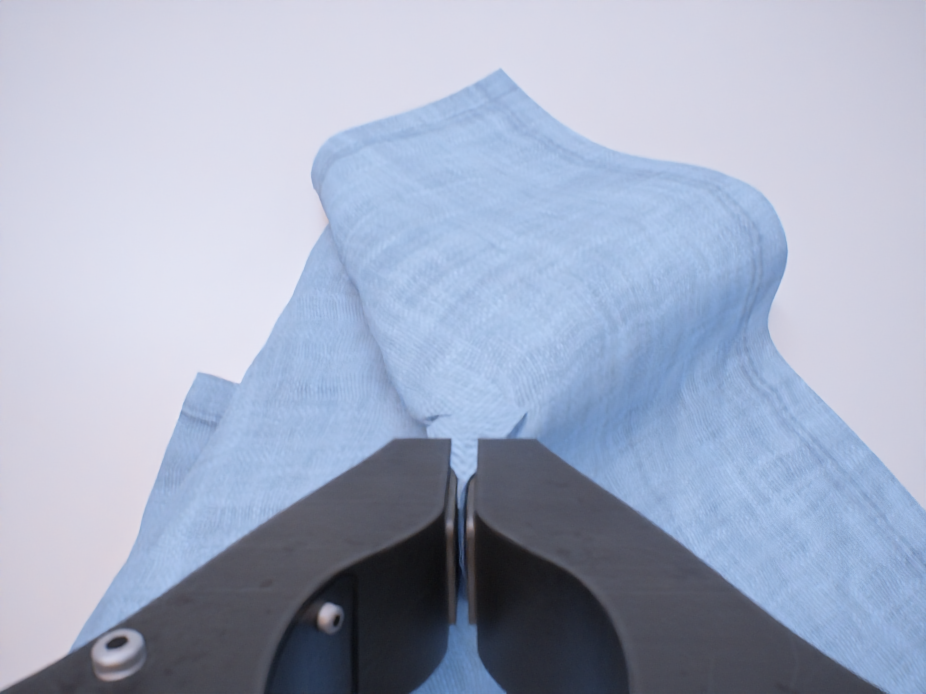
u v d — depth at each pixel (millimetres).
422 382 113
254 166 185
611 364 124
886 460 160
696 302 139
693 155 189
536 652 80
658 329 133
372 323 129
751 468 156
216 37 201
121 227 178
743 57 202
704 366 155
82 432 158
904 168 189
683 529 148
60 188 182
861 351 169
